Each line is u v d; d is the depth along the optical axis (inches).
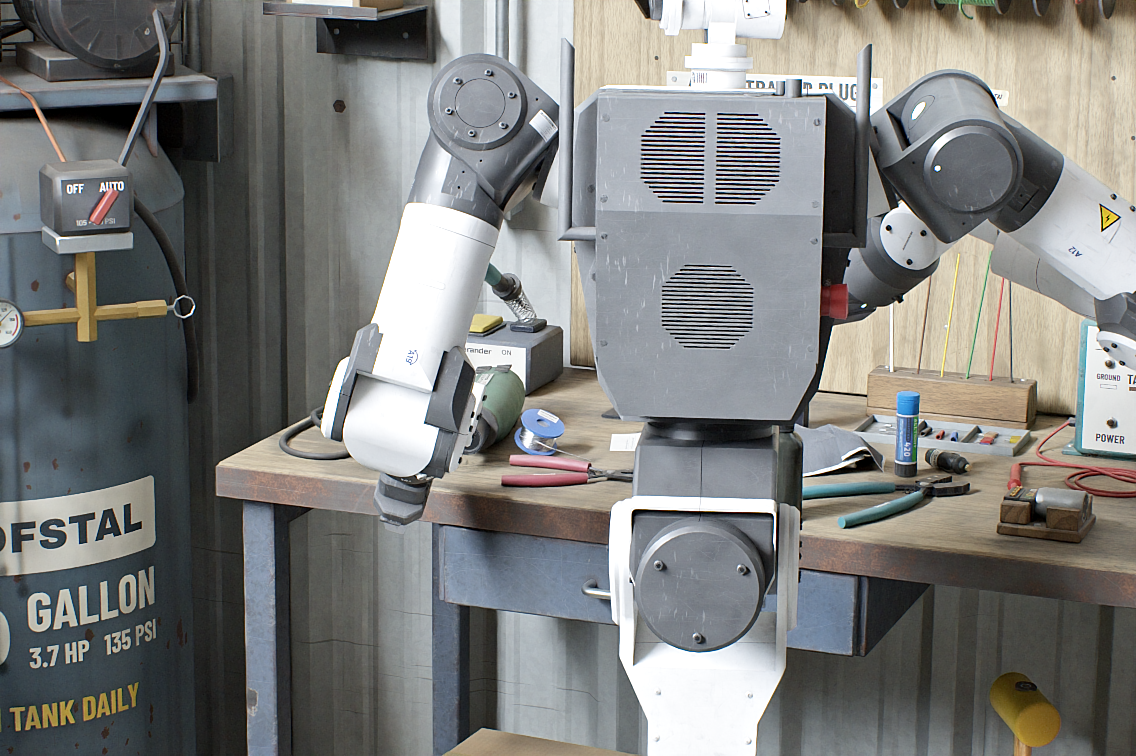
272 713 132.98
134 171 137.16
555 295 150.01
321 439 134.26
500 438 132.72
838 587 120.53
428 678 157.76
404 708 158.61
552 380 145.83
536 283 150.26
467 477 128.14
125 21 136.69
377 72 150.99
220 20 153.71
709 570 99.12
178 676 144.34
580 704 154.66
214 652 162.39
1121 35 134.38
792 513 106.23
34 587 136.29
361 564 157.66
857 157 101.24
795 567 105.61
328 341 155.33
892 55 138.63
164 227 138.63
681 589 99.27
